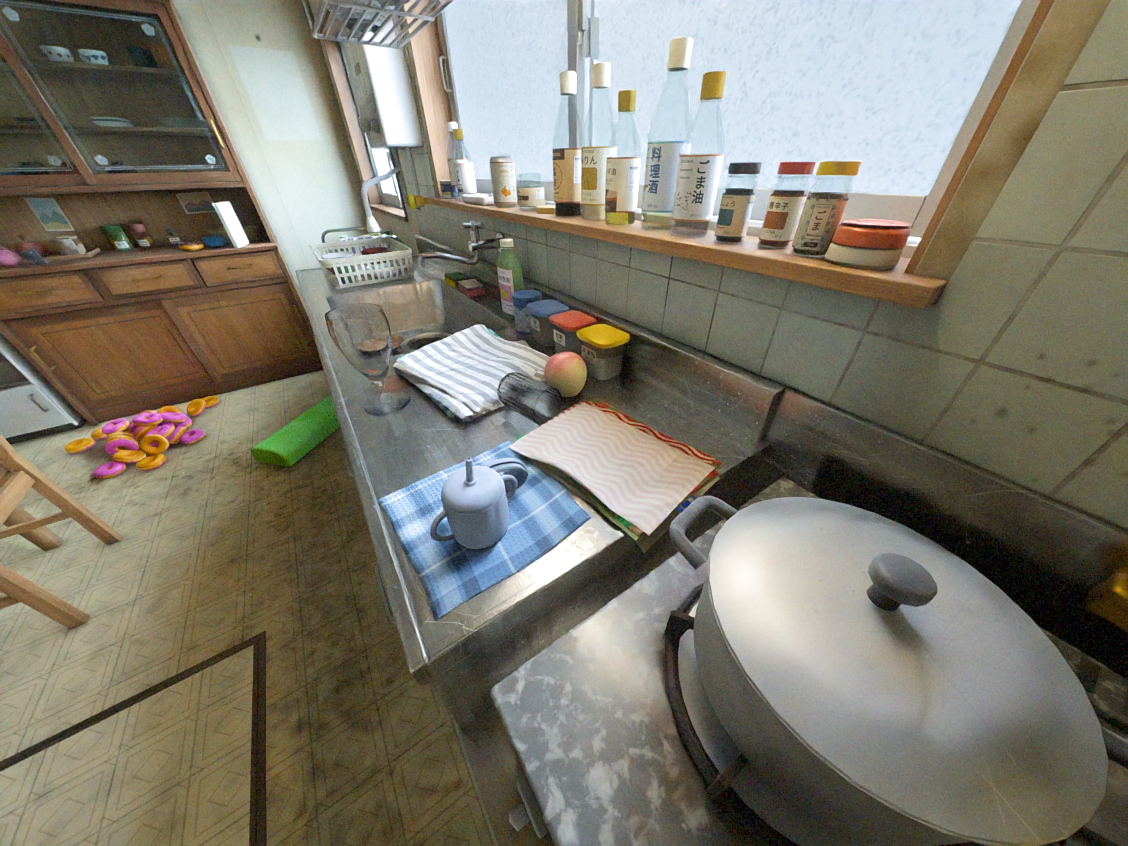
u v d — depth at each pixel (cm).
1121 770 24.8
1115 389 28.6
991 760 15.3
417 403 65.9
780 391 50.4
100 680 99.5
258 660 103.5
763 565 22.7
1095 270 27.6
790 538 24.2
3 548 134.9
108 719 92.2
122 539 137.8
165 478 165.1
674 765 25.4
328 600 117.7
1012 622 19.9
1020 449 34.1
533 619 38.5
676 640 32.1
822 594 20.9
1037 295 30.2
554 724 27.3
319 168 231.7
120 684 98.7
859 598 20.6
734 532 25.7
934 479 39.8
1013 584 37.3
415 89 120.2
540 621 39.7
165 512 148.6
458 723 40.4
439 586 36.9
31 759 85.9
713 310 56.2
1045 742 15.8
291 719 92.2
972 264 32.6
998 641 18.8
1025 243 29.8
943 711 16.5
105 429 178.0
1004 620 19.8
